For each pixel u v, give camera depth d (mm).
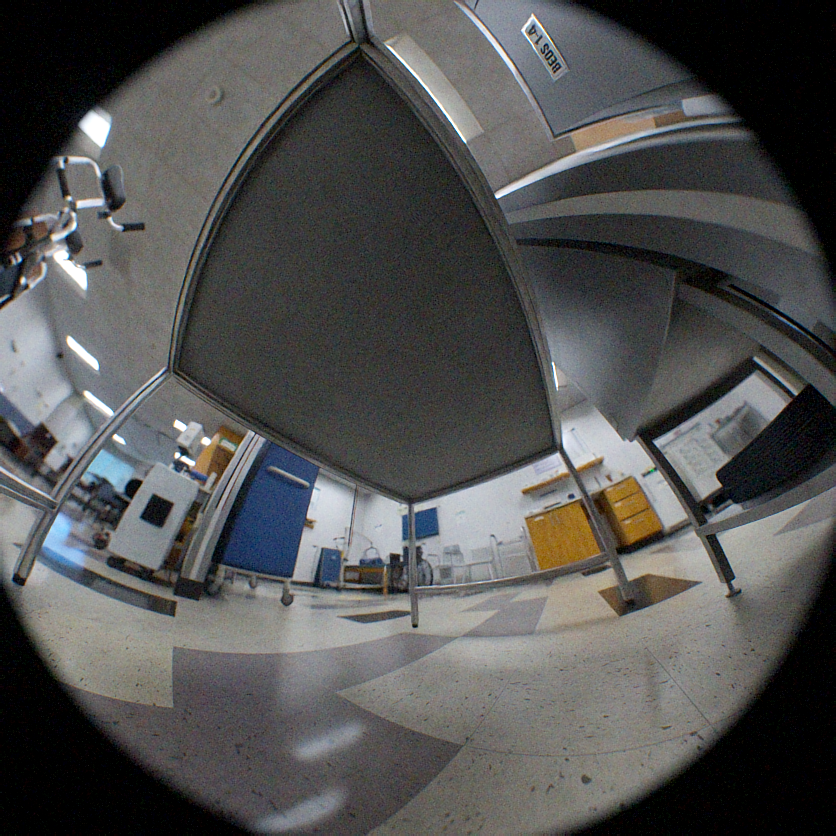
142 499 572
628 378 368
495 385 605
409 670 336
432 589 857
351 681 268
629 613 315
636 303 239
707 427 1515
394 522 4585
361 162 214
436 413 688
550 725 91
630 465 2217
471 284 390
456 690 233
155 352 1984
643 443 409
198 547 671
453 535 3525
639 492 1649
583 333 480
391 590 2866
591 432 2898
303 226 283
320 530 4083
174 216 922
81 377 1738
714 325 170
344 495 5164
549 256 412
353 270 360
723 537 331
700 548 420
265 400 604
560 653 279
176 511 708
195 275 288
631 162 71
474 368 557
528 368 558
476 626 687
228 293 347
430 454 877
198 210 989
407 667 353
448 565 2802
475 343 499
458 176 237
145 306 1465
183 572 550
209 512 802
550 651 306
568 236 251
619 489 1836
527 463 942
